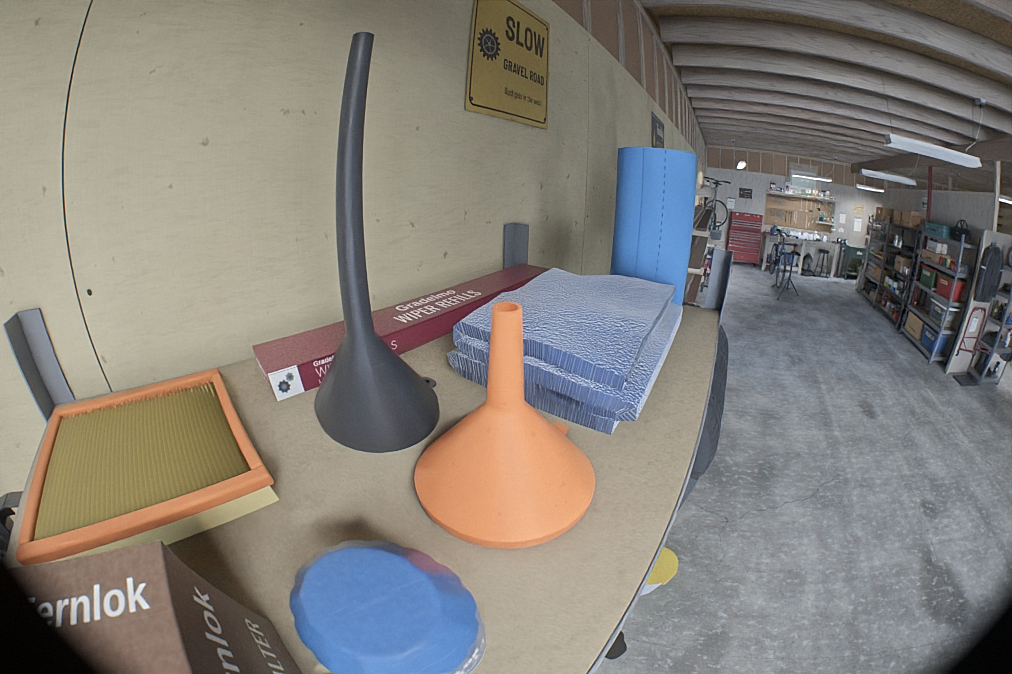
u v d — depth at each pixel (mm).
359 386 224
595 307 346
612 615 71
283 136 323
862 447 1068
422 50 485
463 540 134
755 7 1274
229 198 270
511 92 697
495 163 685
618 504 166
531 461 159
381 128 451
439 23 502
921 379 1262
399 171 490
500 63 653
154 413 105
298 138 342
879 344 2369
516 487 148
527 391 293
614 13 1291
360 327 241
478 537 129
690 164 449
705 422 788
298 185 352
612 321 312
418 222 535
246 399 213
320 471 166
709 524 1113
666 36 2143
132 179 150
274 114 306
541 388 284
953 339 1120
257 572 53
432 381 325
